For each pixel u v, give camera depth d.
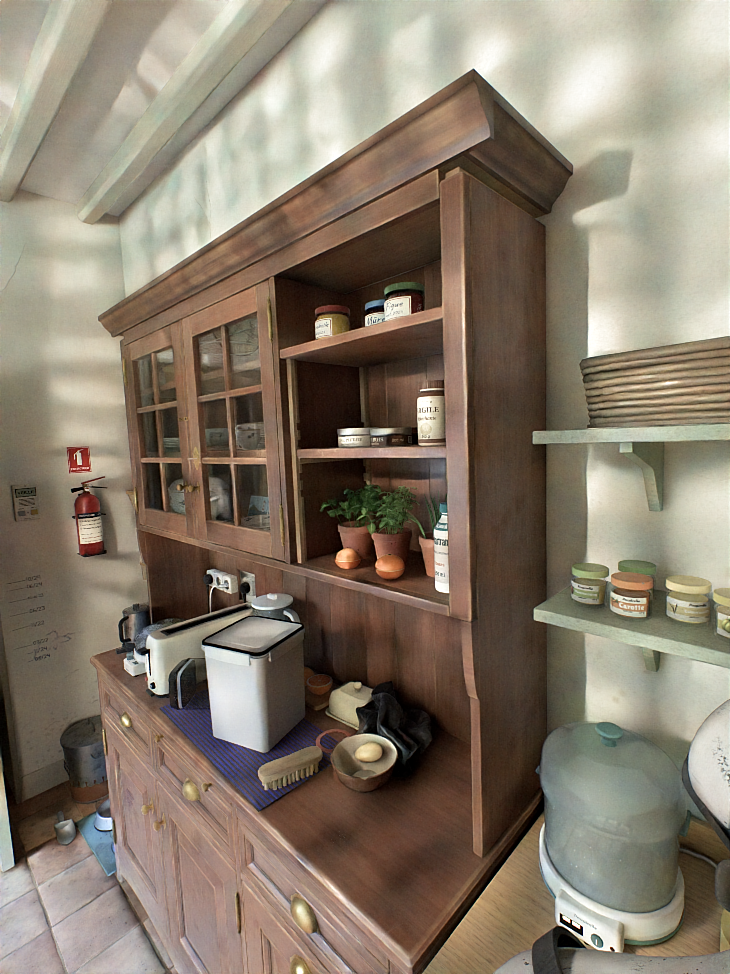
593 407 0.752
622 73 0.836
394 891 0.796
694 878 0.797
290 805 0.993
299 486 1.131
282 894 0.969
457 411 0.769
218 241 1.128
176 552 1.937
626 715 0.938
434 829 0.918
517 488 0.888
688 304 0.802
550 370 0.976
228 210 1.745
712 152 0.760
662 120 0.802
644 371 0.684
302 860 0.866
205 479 1.421
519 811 0.950
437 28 1.079
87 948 1.585
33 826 2.110
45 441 2.281
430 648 1.223
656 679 0.894
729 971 0.207
